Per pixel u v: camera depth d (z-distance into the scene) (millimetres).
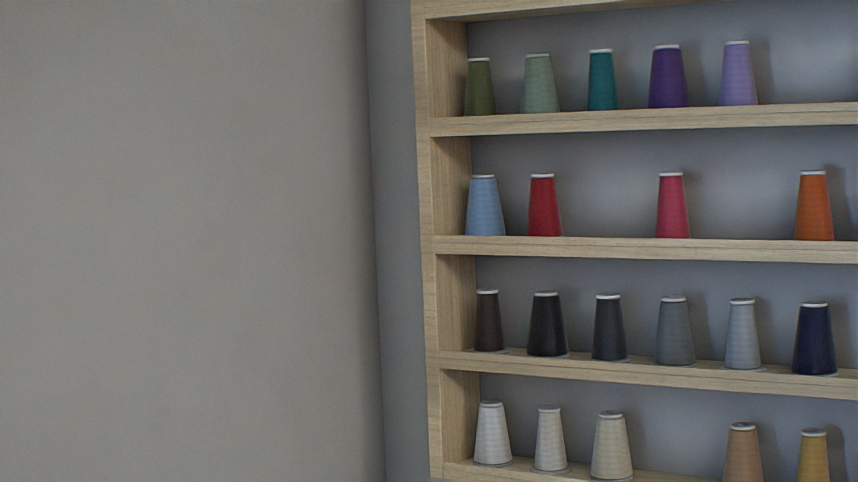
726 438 1310
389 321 1538
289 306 1410
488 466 1407
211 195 1304
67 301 1152
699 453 1329
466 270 1443
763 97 1248
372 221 1531
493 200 1384
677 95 1244
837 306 1229
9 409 1100
